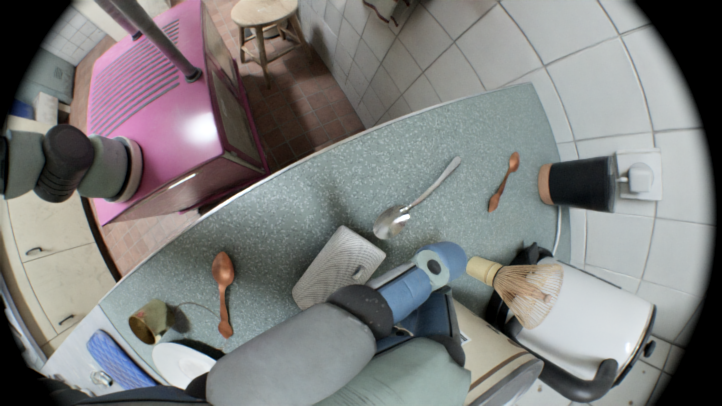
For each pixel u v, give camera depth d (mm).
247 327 169
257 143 788
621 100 82
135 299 136
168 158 337
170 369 141
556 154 240
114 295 127
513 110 206
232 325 165
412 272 54
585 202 155
